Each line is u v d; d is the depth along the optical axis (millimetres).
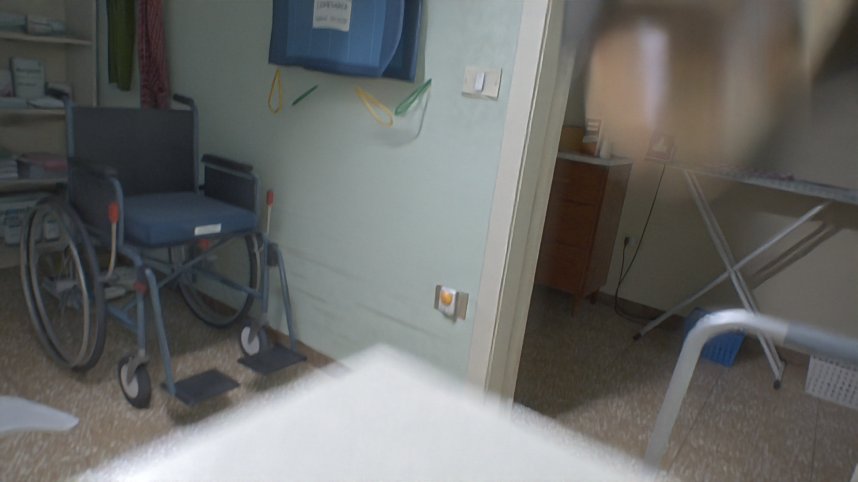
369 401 300
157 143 2028
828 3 125
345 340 2038
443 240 1711
